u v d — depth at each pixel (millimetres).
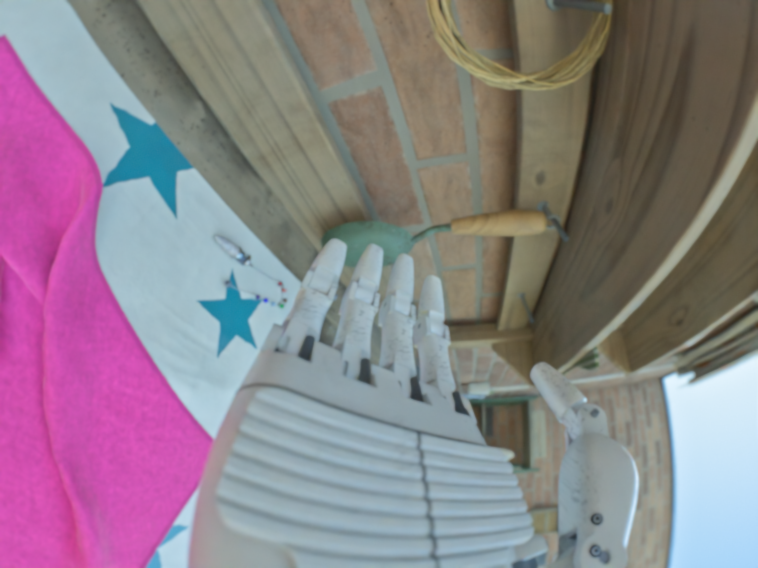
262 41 149
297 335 80
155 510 109
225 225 228
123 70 104
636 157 132
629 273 172
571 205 298
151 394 138
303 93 195
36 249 68
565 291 340
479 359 932
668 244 115
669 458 1016
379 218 379
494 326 601
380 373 83
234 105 201
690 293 246
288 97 197
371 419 56
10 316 54
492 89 199
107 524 70
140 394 130
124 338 126
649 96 92
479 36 158
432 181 310
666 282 310
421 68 194
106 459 92
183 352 174
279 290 304
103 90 94
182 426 156
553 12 102
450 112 230
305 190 297
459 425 71
